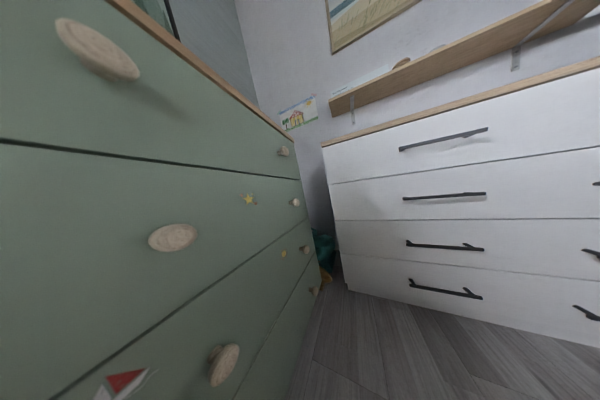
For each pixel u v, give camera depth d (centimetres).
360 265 49.6
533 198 28.3
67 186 8.8
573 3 36.9
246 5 87.5
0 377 6.6
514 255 31.5
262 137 30.7
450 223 35.3
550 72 23.9
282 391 25.7
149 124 13.0
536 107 25.5
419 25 56.9
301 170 98.5
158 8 48.2
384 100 68.0
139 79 12.8
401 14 58.4
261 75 94.6
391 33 61.2
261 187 28.0
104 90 10.8
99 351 9.1
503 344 34.9
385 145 37.5
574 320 29.8
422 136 33.6
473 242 34.2
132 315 10.6
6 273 7.0
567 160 25.4
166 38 15.0
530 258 30.5
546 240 28.8
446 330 39.7
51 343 7.8
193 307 14.4
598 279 27.1
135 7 12.9
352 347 38.4
